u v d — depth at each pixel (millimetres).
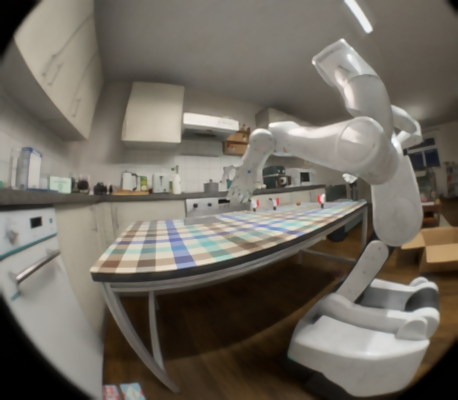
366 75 168
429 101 1320
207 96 2001
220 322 718
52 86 273
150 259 313
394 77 1238
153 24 759
